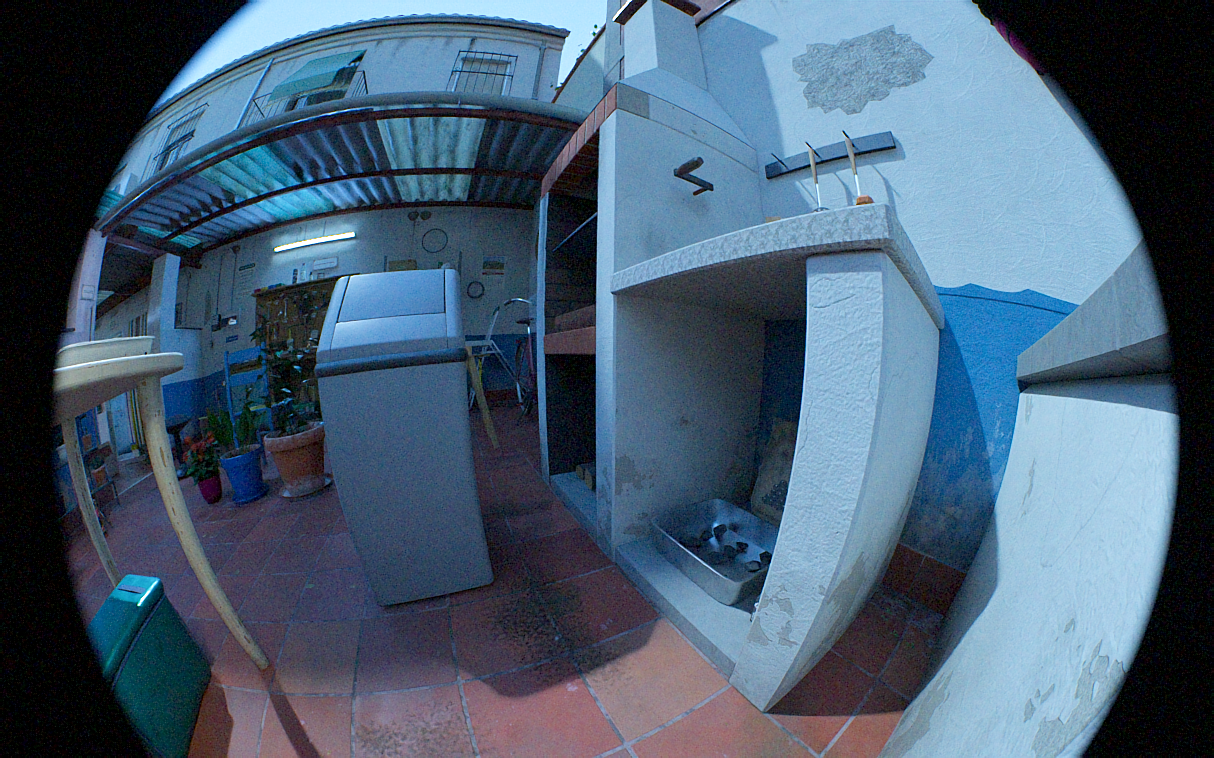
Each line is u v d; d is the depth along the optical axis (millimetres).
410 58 1763
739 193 853
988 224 288
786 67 556
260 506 944
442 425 646
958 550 487
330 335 484
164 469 160
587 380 1441
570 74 2329
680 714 448
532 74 2741
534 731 405
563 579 855
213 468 825
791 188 791
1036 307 238
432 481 657
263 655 311
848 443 311
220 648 249
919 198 438
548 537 1065
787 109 659
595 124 709
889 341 257
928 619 506
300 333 2481
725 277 501
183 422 917
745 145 819
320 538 855
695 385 929
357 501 564
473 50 2145
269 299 2117
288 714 239
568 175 999
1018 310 290
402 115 1059
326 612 551
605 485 909
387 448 587
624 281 668
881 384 268
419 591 678
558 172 1000
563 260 1249
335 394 500
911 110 306
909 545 631
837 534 327
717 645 553
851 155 517
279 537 781
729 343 961
